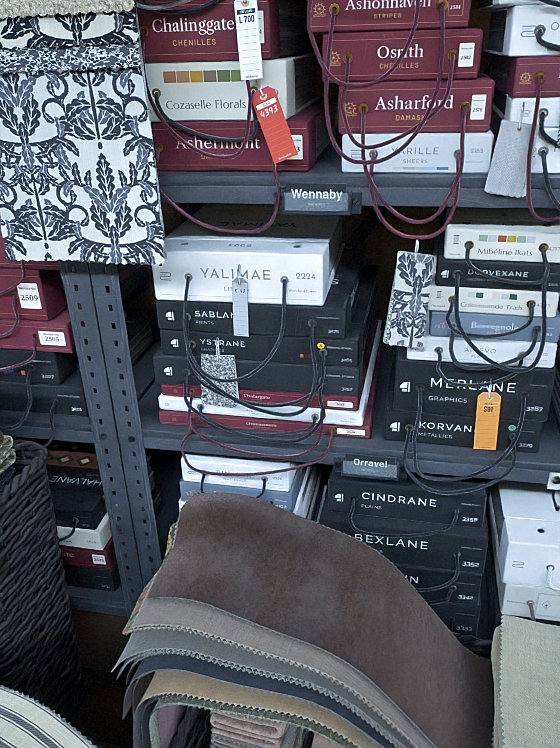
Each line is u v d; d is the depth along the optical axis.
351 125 0.715
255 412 0.914
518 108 0.677
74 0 0.645
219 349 0.882
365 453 0.886
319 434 0.867
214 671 0.694
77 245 0.782
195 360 0.852
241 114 0.737
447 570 0.985
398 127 0.708
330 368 0.861
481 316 0.789
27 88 0.702
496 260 0.757
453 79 0.680
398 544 0.980
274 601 0.718
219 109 0.739
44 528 0.940
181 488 1.011
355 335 0.848
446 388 0.839
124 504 1.013
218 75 0.723
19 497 0.870
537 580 0.952
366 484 0.966
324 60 0.691
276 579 0.743
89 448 1.235
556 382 0.957
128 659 0.743
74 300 0.863
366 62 0.685
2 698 0.628
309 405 0.892
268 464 0.966
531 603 0.971
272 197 0.751
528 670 0.719
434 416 0.863
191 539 0.795
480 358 0.812
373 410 0.968
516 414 0.836
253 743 0.735
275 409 0.905
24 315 0.916
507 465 0.852
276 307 0.835
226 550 0.770
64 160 0.735
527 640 0.756
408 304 0.778
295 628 0.692
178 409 0.939
